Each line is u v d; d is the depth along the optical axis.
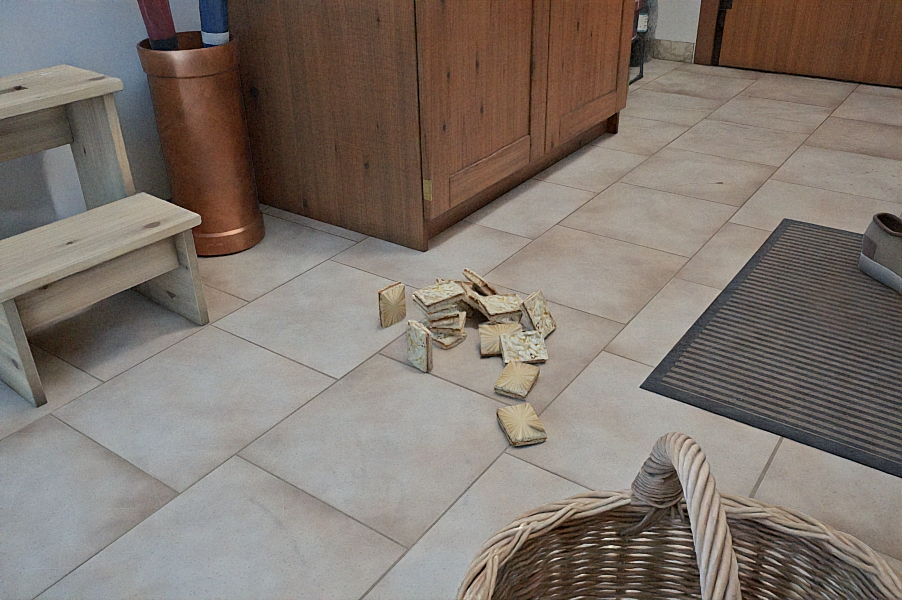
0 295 1.189
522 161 1.988
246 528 1.065
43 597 0.972
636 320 1.506
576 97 2.150
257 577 0.993
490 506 1.090
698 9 3.137
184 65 1.570
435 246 1.804
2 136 1.447
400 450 1.196
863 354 1.381
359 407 1.290
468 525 1.061
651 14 3.148
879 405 1.256
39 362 1.425
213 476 1.155
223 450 1.205
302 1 1.677
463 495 1.111
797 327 1.462
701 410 1.264
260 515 1.085
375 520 1.072
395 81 1.620
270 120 1.889
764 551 0.834
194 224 1.418
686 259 1.721
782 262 1.686
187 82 1.594
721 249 1.759
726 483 1.120
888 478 1.121
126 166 1.485
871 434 1.196
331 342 1.462
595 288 1.618
